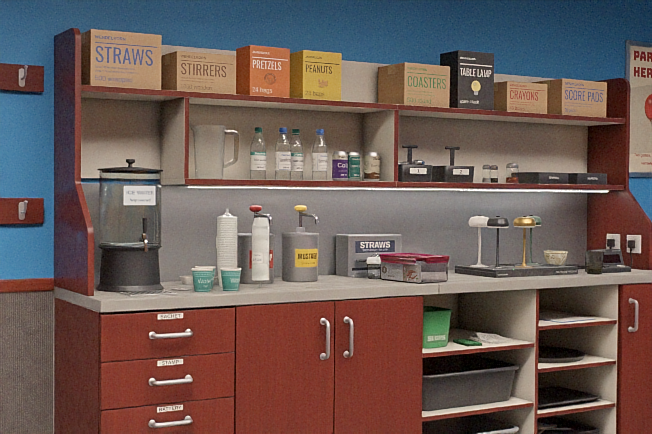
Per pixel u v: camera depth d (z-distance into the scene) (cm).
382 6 441.6
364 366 374.8
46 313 369.9
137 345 329.5
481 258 471.0
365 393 375.3
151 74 363.0
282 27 416.7
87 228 334.7
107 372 324.5
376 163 417.5
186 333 333.7
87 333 334.8
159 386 333.7
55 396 369.0
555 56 493.9
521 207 482.7
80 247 341.2
